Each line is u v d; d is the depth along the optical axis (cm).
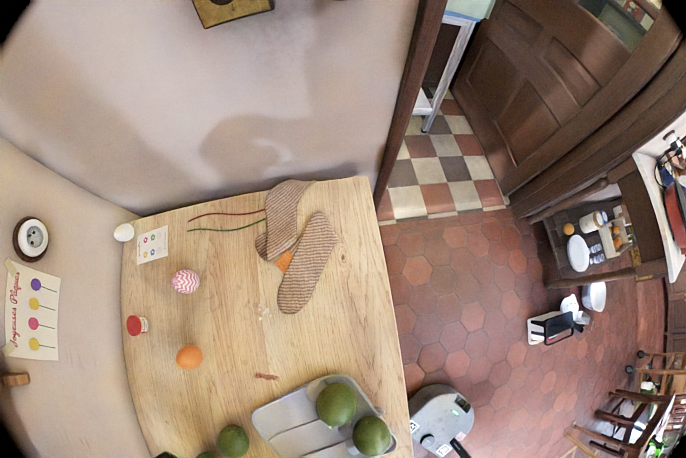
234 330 35.0
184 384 31.4
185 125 25.4
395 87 26.4
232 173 40.2
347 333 35.1
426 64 21.5
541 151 85.0
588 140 58.1
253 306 36.3
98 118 17.1
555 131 73.1
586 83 46.2
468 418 75.0
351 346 34.5
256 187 47.3
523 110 88.9
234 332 34.9
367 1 14.5
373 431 24.3
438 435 73.3
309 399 27.6
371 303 36.5
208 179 40.1
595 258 90.8
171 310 35.6
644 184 38.4
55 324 16.8
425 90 151.7
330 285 37.4
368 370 33.2
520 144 99.3
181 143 28.5
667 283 86.0
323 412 24.2
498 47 85.6
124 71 13.7
